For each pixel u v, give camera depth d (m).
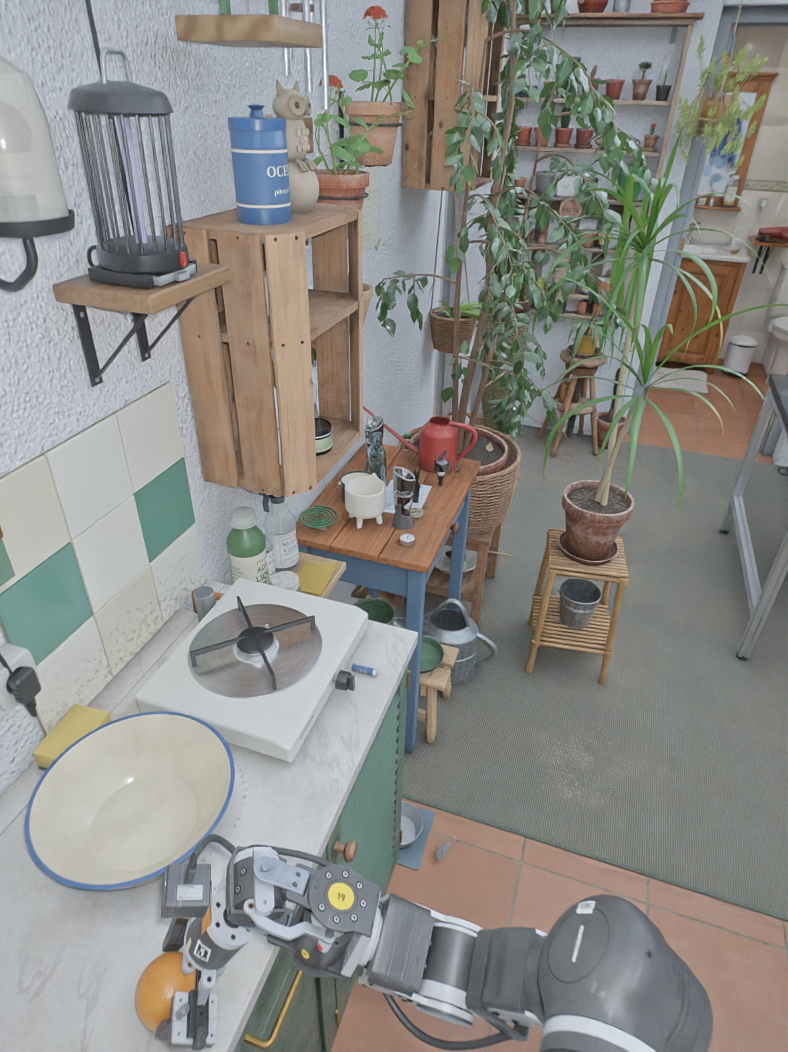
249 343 1.134
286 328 1.118
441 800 1.937
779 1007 1.517
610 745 2.115
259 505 1.604
